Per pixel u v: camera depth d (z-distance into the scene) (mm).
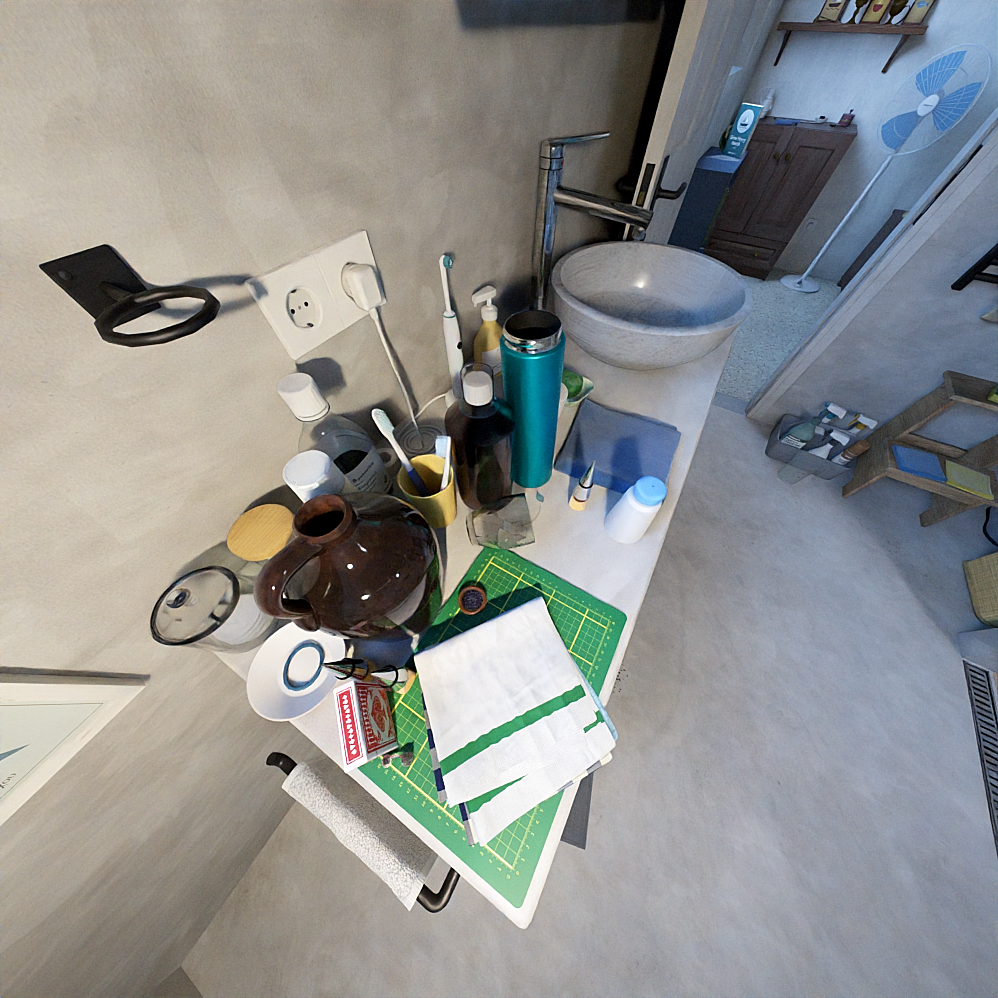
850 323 1364
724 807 951
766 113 2304
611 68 694
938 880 875
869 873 881
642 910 841
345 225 366
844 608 1271
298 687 356
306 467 333
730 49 931
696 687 1118
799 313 2504
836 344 1436
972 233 1062
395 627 306
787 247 2815
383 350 493
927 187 2265
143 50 211
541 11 470
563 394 483
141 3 203
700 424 606
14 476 241
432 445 566
